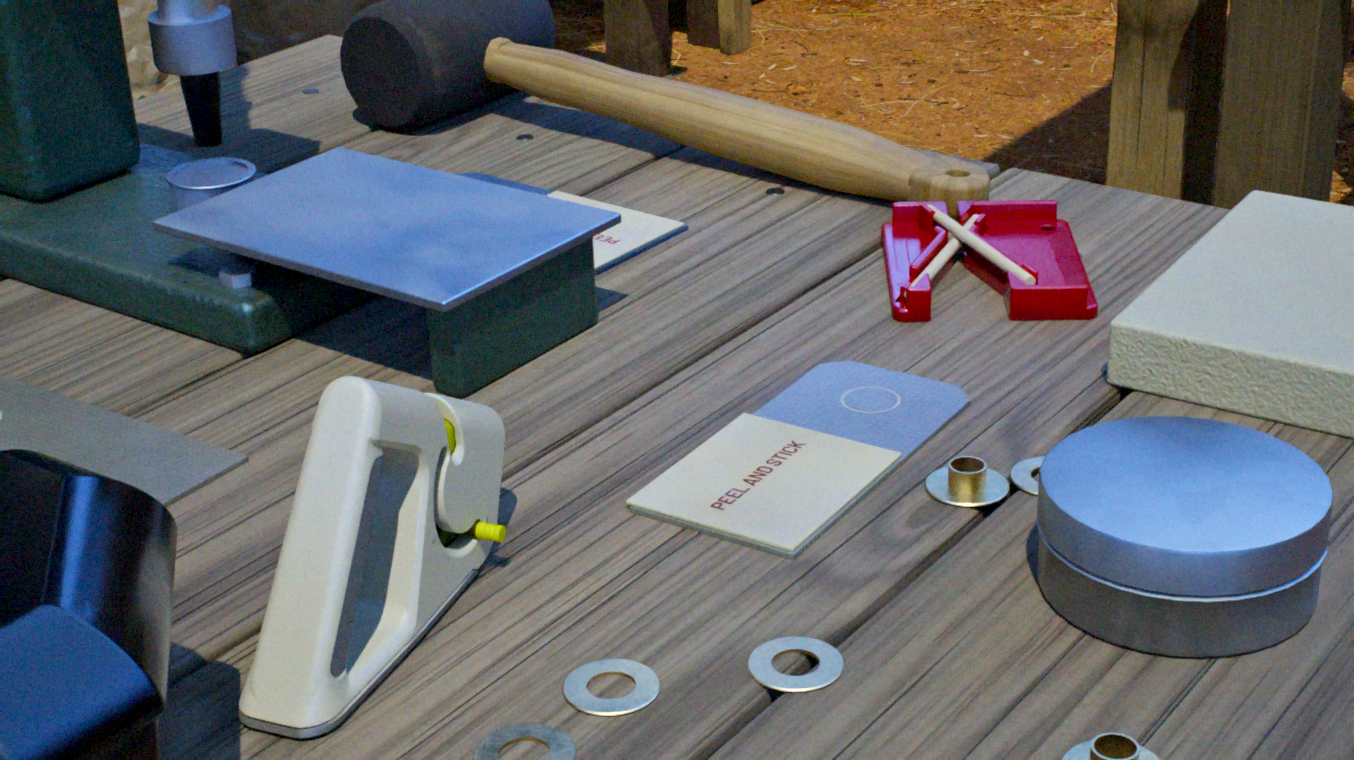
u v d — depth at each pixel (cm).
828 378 73.0
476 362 72.8
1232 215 79.8
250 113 103.4
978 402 71.4
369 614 58.3
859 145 88.8
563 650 58.0
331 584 54.7
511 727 54.5
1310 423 68.5
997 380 72.9
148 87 306.6
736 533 63.1
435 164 95.6
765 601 60.0
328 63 110.9
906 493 65.6
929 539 63.0
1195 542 55.3
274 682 54.7
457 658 57.8
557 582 61.3
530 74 97.8
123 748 43.7
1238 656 56.7
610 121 100.5
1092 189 90.0
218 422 71.8
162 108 104.6
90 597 44.6
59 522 46.9
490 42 99.8
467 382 72.6
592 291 77.5
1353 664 56.2
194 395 73.8
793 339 76.6
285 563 55.3
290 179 81.5
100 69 86.2
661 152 96.5
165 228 77.4
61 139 85.4
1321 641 57.2
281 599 55.1
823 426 69.6
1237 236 77.9
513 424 70.9
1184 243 84.0
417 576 58.1
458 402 60.8
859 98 379.8
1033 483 65.7
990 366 74.0
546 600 60.4
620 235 85.8
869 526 63.8
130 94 88.0
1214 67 217.7
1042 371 73.5
